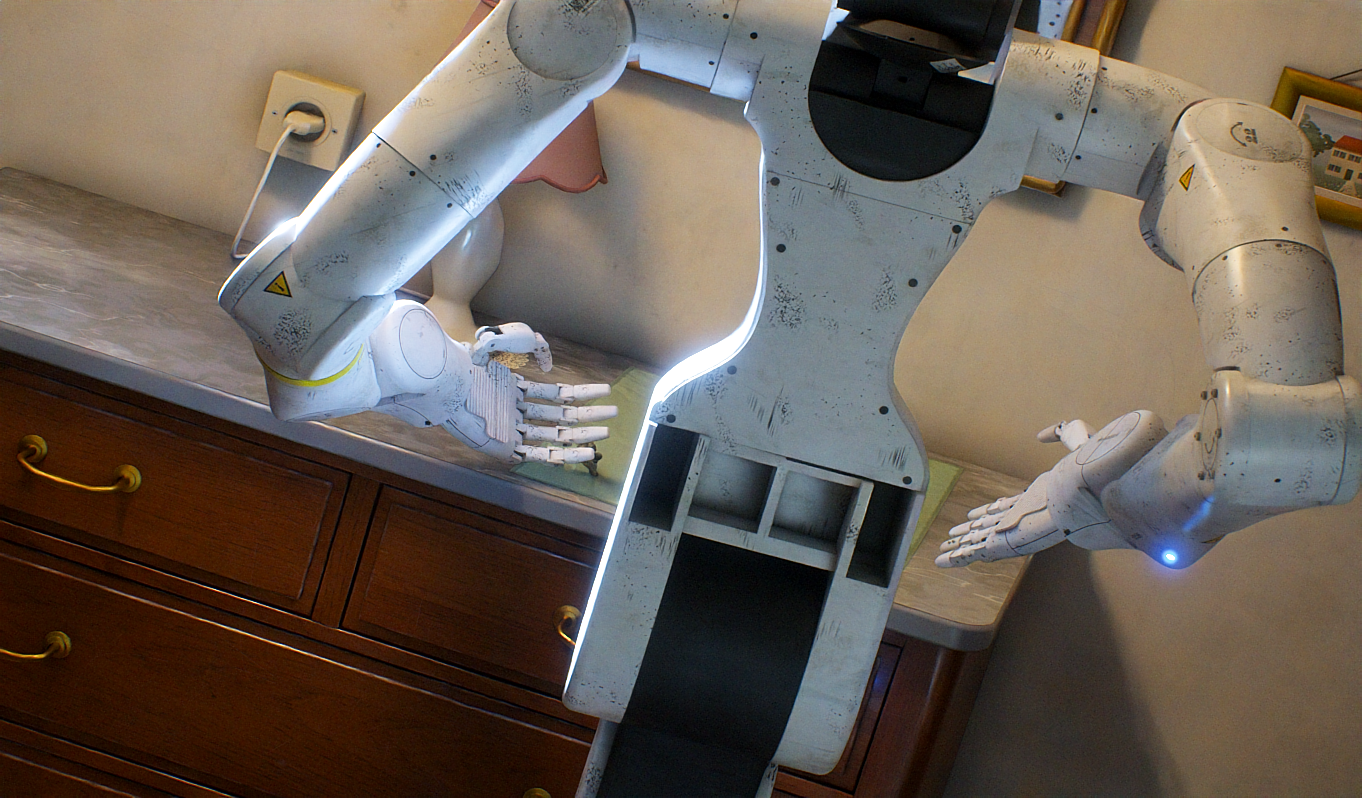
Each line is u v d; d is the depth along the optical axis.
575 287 3.605
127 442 3.204
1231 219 2.498
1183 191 2.559
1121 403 3.519
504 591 3.162
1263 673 3.548
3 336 3.186
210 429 3.191
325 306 2.593
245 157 3.646
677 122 3.547
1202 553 2.683
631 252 3.585
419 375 2.952
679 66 2.620
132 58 3.647
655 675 2.643
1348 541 3.503
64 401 3.208
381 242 2.576
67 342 3.180
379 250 2.578
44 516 3.236
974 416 3.551
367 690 3.209
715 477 2.694
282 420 2.923
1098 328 3.507
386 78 3.598
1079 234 3.491
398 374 2.942
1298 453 2.392
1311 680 3.540
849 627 2.636
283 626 3.214
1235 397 2.395
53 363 3.183
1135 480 2.671
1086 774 3.607
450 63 2.592
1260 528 3.518
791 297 2.624
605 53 2.591
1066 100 2.599
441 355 2.982
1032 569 3.573
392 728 3.212
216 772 3.256
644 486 2.751
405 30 3.583
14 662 3.273
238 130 3.641
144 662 3.247
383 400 3.005
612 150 3.567
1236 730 3.566
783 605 2.651
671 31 2.601
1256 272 2.454
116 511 3.220
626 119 3.557
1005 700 3.608
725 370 2.633
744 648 2.638
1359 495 3.491
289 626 3.213
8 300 3.250
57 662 3.264
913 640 3.097
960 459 3.563
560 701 3.177
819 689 2.639
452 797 3.215
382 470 3.163
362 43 3.595
